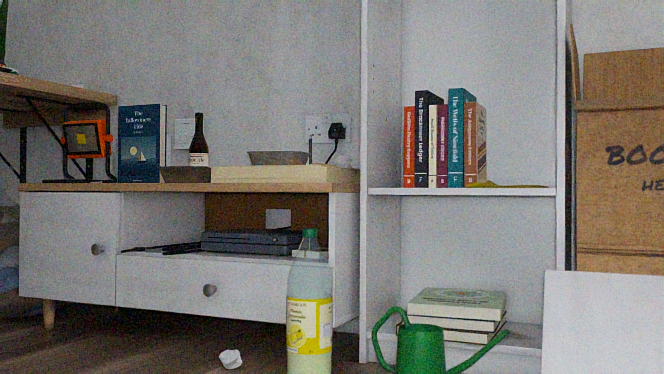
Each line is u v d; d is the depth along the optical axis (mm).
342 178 1515
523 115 1591
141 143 1811
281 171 1451
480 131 1463
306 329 1291
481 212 1633
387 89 1612
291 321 1308
